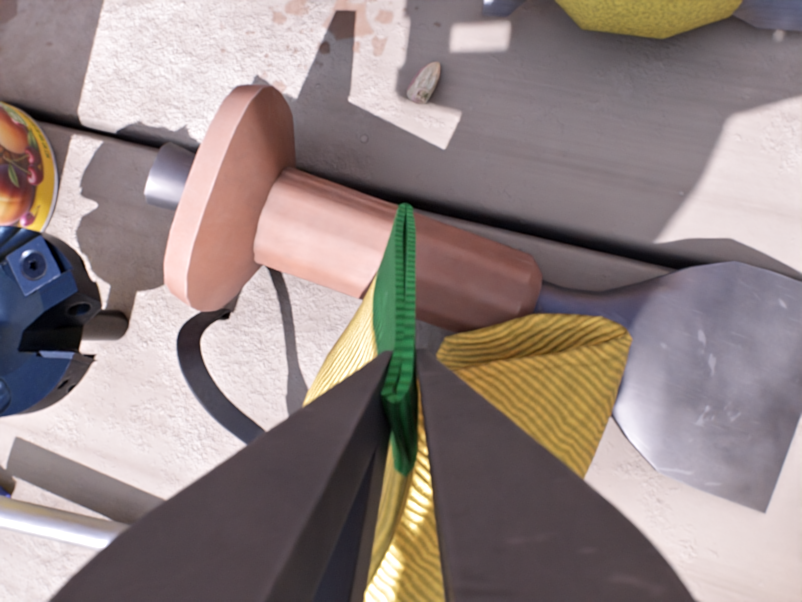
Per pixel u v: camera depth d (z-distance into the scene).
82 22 0.287
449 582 0.059
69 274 0.207
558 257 0.239
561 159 0.241
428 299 0.208
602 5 0.209
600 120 0.239
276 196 0.208
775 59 0.229
